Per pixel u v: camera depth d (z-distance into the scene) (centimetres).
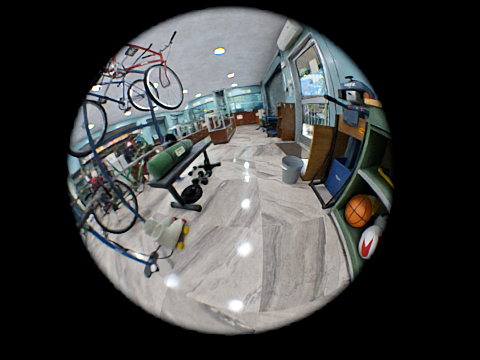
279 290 18.5
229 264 39.4
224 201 86.7
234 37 58.5
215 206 83.1
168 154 63.2
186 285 25.3
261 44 76.0
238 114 508.3
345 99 22.3
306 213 55.3
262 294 19.2
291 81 119.0
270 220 60.9
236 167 136.4
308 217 51.9
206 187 109.6
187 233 61.2
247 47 91.9
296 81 111.1
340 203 35.1
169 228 47.9
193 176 137.5
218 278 31.6
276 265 32.9
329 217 42.9
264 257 39.5
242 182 105.7
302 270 23.8
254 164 134.3
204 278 31.3
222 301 17.7
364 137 15.5
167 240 40.9
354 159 34.0
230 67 190.3
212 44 74.2
